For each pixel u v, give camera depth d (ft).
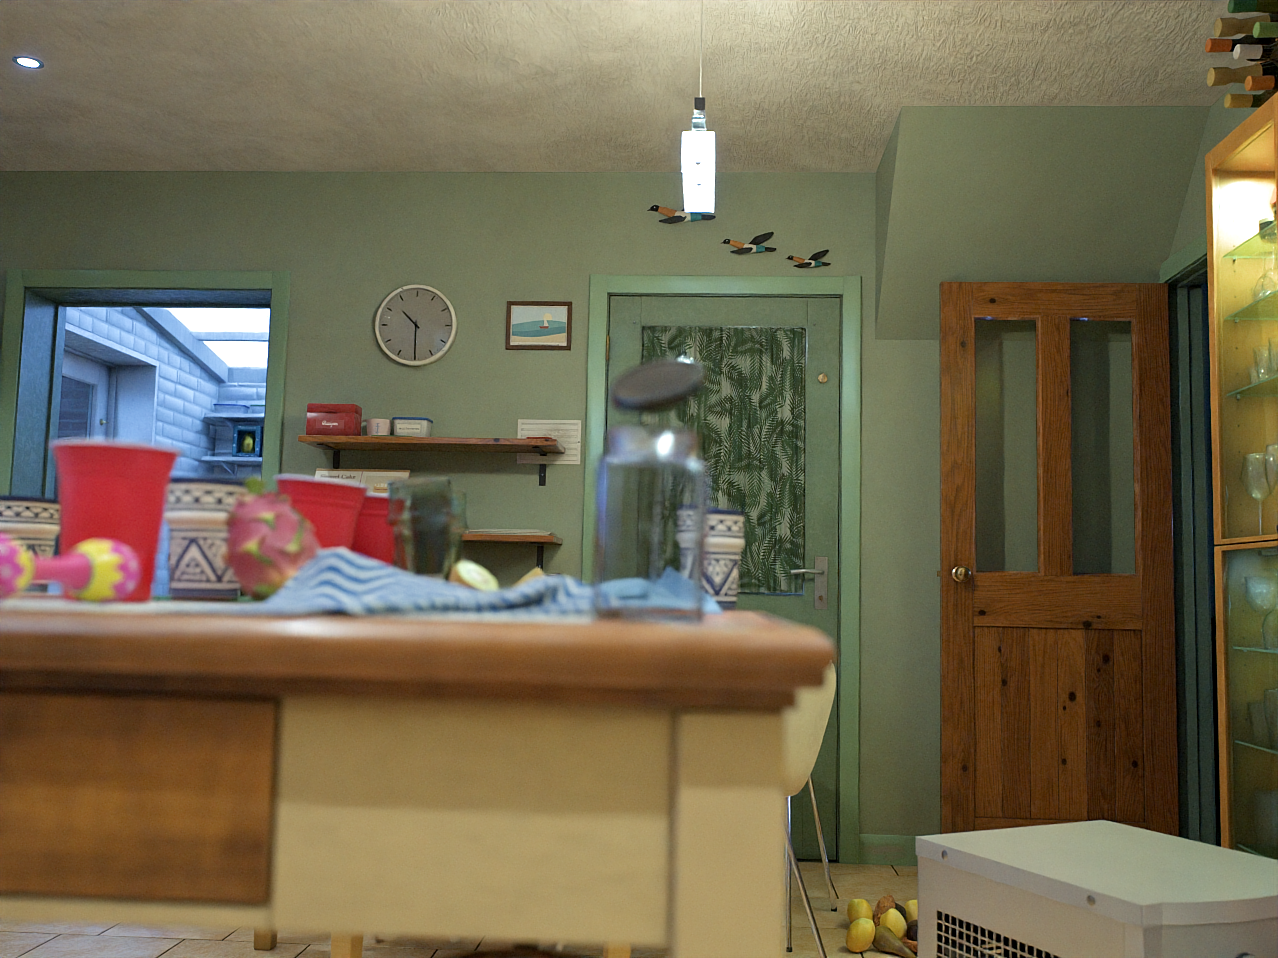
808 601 13.649
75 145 13.802
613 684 2.140
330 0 10.236
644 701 2.174
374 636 2.156
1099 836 7.050
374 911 2.203
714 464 13.823
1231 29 9.025
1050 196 12.683
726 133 12.999
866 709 13.492
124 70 11.738
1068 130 12.228
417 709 2.235
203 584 3.583
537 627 2.163
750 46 10.919
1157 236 12.898
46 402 15.030
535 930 2.184
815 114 12.431
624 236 14.188
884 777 13.408
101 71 11.773
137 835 2.235
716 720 2.183
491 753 2.220
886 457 13.757
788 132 12.931
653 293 14.103
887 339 13.888
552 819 2.201
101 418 19.337
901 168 12.583
